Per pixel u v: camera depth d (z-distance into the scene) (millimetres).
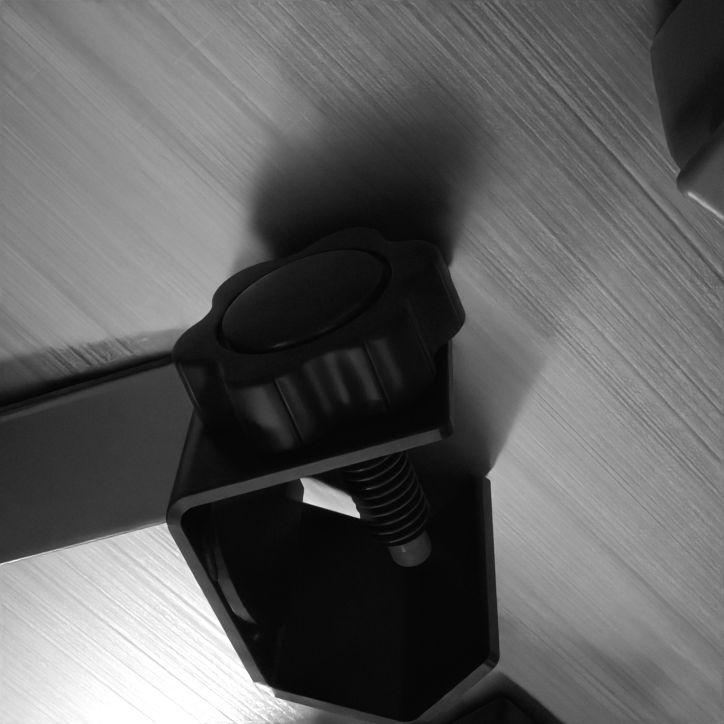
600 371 202
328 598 201
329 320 166
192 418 184
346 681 188
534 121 183
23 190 196
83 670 249
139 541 230
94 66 185
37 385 215
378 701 187
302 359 162
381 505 186
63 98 188
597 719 242
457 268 196
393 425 163
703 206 139
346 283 172
